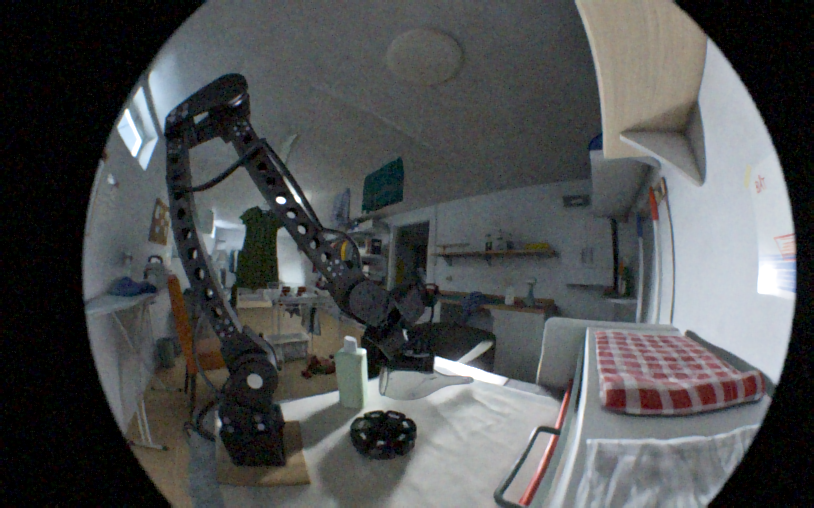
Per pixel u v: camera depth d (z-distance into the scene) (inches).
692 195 9.22
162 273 27.58
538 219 84.47
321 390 61.62
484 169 77.09
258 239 70.58
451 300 83.78
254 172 7.25
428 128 53.42
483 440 11.87
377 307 12.43
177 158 3.82
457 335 63.69
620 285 40.04
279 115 37.86
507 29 19.00
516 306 69.84
